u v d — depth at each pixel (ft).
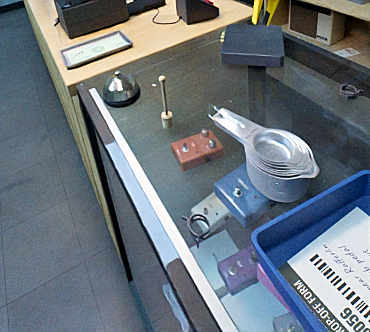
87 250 4.330
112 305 3.726
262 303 2.941
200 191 3.646
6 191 5.394
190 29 3.054
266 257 1.127
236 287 2.391
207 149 2.599
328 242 1.238
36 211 4.972
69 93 2.551
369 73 2.147
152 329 3.069
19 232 4.708
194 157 2.549
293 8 7.863
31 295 3.943
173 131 3.174
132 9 3.603
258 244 1.214
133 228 3.356
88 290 3.903
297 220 1.268
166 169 3.297
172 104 3.058
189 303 1.167
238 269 2.488
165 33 3.058
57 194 5.186
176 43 2.859
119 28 3.318
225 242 3.465
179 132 3.214
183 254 1.331
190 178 3.503
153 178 3.256
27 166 5.810
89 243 4.410
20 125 6.863
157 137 3.106
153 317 3.147
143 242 3.493
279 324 2.145
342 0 6.625
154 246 1.365
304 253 1.218
